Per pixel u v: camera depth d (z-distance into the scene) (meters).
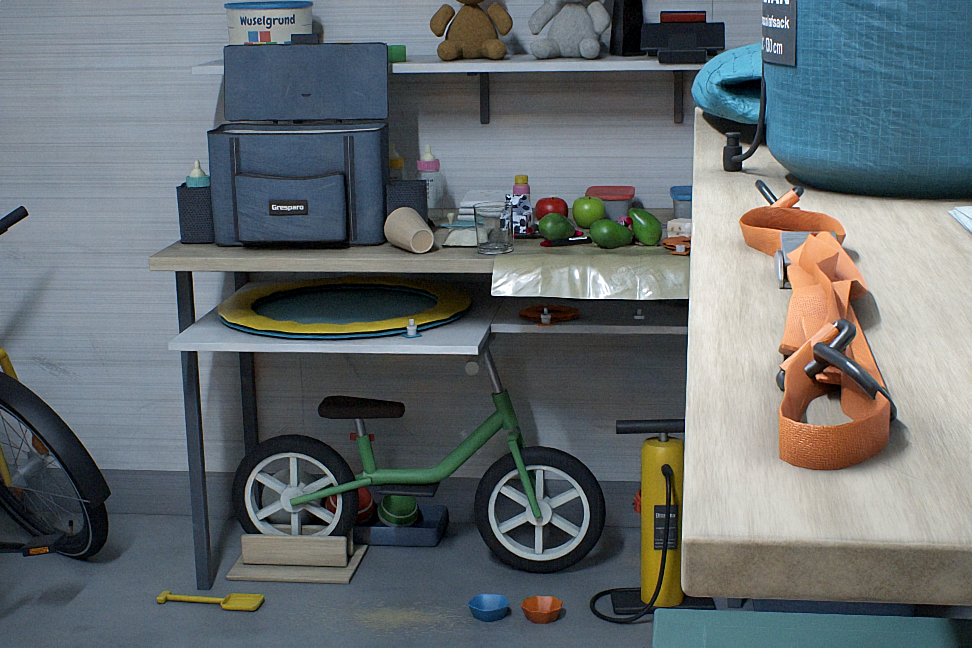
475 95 3.701
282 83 3.409
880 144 1.008
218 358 3.941
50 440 3.468
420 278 3.737
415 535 3.798
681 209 3.674
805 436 0.506
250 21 3.493
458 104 3.711
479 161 3.737
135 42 3.777
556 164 3.715
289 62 3.406
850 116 1.013
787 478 0.499
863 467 0.508
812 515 0.466
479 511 3.602
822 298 0.682
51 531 3.806
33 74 3.829
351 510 3.644
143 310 3.936
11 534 3.948
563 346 3.817
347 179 3.260
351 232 3.289
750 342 0.668
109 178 3.866
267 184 3.221
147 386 3.983
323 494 3.622
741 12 3.578
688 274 3.075
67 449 3.479
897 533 0.451
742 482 0.496
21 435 4.061
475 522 3.955
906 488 0.487
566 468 3.550
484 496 3.592
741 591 0.455
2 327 3.997
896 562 0.447
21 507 3.849
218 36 3.747
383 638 3.308
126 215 3.883
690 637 1.631
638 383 3.815
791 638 1.612
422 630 3.343
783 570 0.452
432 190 3.768
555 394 3.849
